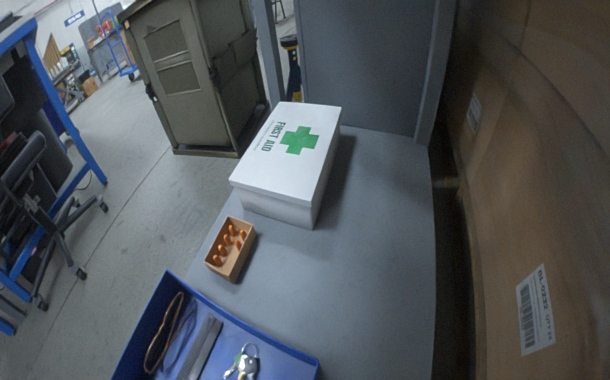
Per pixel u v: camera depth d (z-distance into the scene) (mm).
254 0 463
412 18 420
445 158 722
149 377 268
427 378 227
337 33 525
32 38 505
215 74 705
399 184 453
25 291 526
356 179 482
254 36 910
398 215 406
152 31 651
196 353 294
